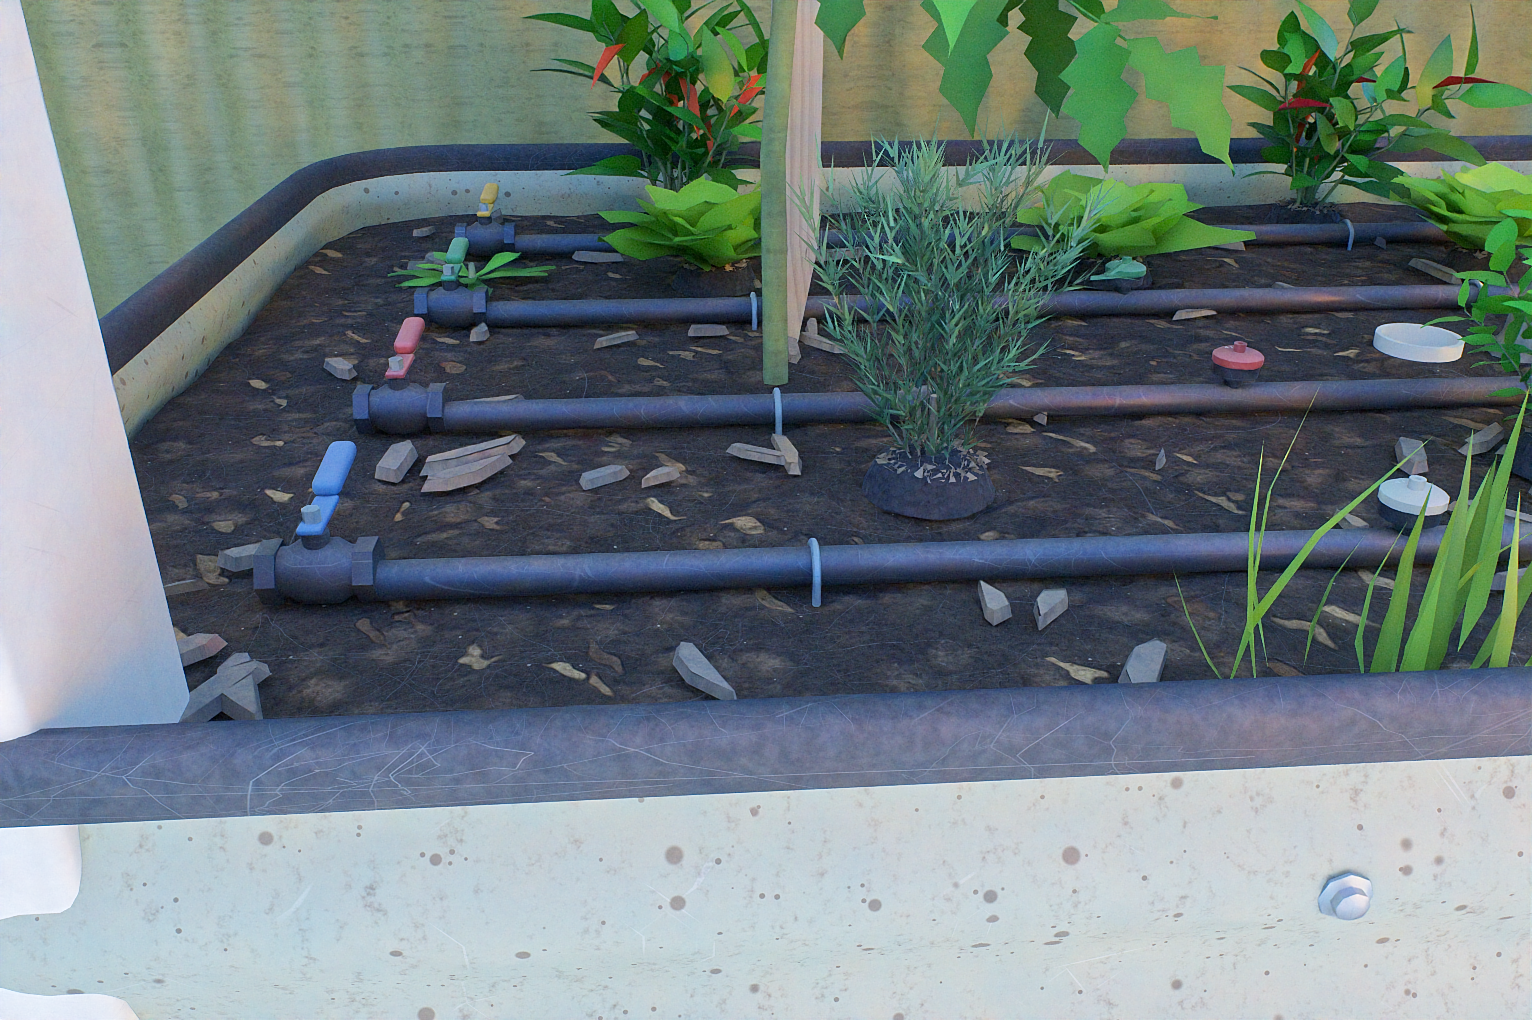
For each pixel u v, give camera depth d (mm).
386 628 443
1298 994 375
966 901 333
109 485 338
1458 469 571
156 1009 343
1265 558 471
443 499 538
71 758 288
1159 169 1040
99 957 316
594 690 409
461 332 741
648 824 326
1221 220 1014
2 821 293
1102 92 465
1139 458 580
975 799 333
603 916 325
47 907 313
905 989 364
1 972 317
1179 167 1041
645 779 302
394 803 300
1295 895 340
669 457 577
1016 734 305
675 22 857
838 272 463
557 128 1167
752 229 782
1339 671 425
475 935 323
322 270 866
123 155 1145
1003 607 443
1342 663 429
